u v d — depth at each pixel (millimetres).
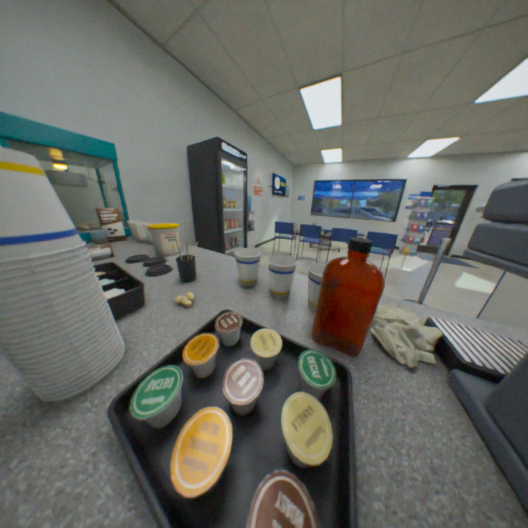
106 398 167
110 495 106
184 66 1606
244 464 126
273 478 97
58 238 141
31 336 132
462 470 122
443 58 1326
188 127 1820
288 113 2444
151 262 566
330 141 3388
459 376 180
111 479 114
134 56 1239
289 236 3441
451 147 3086
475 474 119
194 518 99
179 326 286
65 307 148
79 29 955
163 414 138
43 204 132
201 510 103
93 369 176
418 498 109
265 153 3614
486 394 159
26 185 122
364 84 1736
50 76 899
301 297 405
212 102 2048
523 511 100
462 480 117
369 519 101
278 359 229
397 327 263
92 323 172
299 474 121
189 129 1837
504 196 165
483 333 235
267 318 322
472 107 1894
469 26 1060
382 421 158
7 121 536
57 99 943
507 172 3067
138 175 1461
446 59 1331
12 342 128
